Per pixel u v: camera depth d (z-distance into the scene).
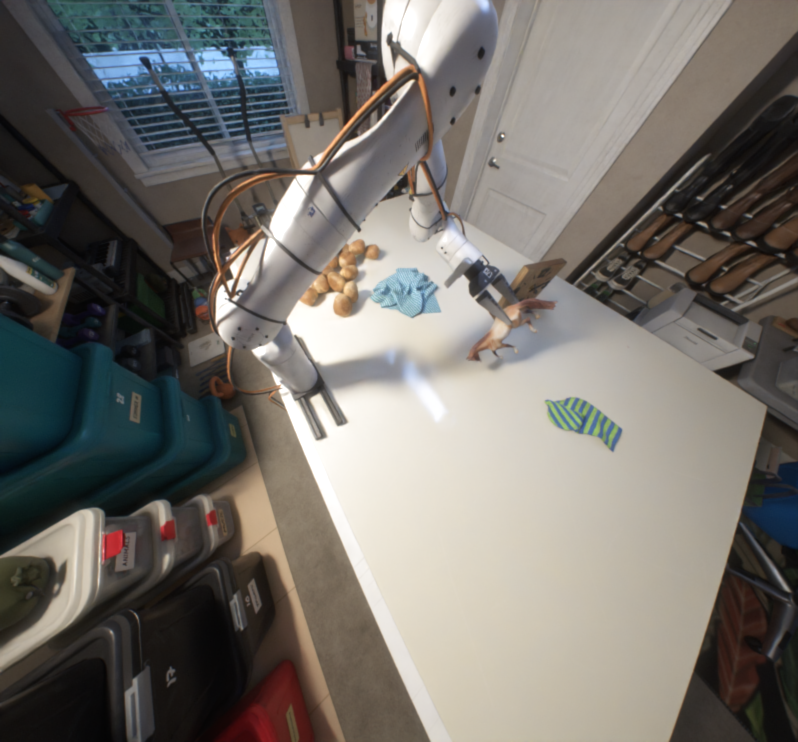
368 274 0.884
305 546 1.077
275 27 1.474
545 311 0.783
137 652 0.444
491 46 0.175
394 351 0.673
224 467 1.158
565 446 0.524
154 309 1.672
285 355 0.411
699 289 1.234
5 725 0.285
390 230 1.084
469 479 0.482
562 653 0.340
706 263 1.070
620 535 0.427
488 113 1.359
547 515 0.446
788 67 0.778
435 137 0.222
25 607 0.438
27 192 1.067
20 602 0.432
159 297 1.838
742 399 0.598
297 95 1.733
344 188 0.216
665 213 1.122
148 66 0.982
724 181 0.959
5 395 0.443
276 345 0.402
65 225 1.482
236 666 0.634
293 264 0.257
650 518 0.443
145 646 0.484
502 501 0.459
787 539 1.042
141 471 0.733
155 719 0.413
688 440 0.534
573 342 0.705
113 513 0.851
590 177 1.097
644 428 0.550
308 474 1.258
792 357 0.892
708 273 1.063
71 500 0.666
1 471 0.470
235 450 1.183
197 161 1.666
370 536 0.423
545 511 0.450
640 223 1.288
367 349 0.675
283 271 0.260
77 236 1.553
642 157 0.935
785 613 0.857
